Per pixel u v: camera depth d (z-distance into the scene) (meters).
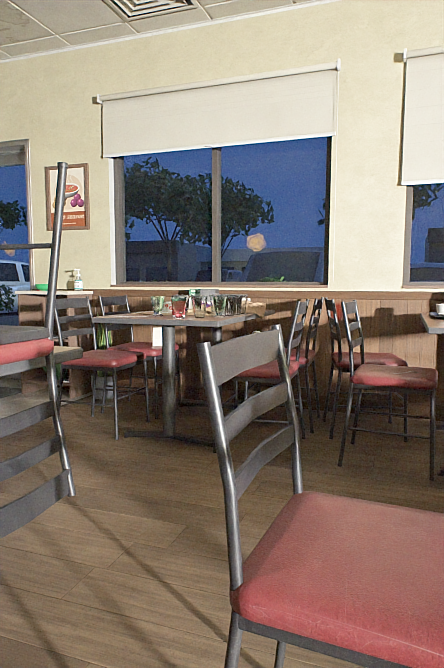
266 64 3.607
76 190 4.236
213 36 3.718
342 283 3.571
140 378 4.199
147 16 3.637
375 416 3.543
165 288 4.047
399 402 3.511
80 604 1.465
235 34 3.662
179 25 3.775
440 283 3.419
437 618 0.677
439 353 3.393
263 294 3.760
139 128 3.959
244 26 3.634
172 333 2.859
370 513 0.982
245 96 3.653
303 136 3.529
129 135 3.994
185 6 3.511
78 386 4.140
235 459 2.667
